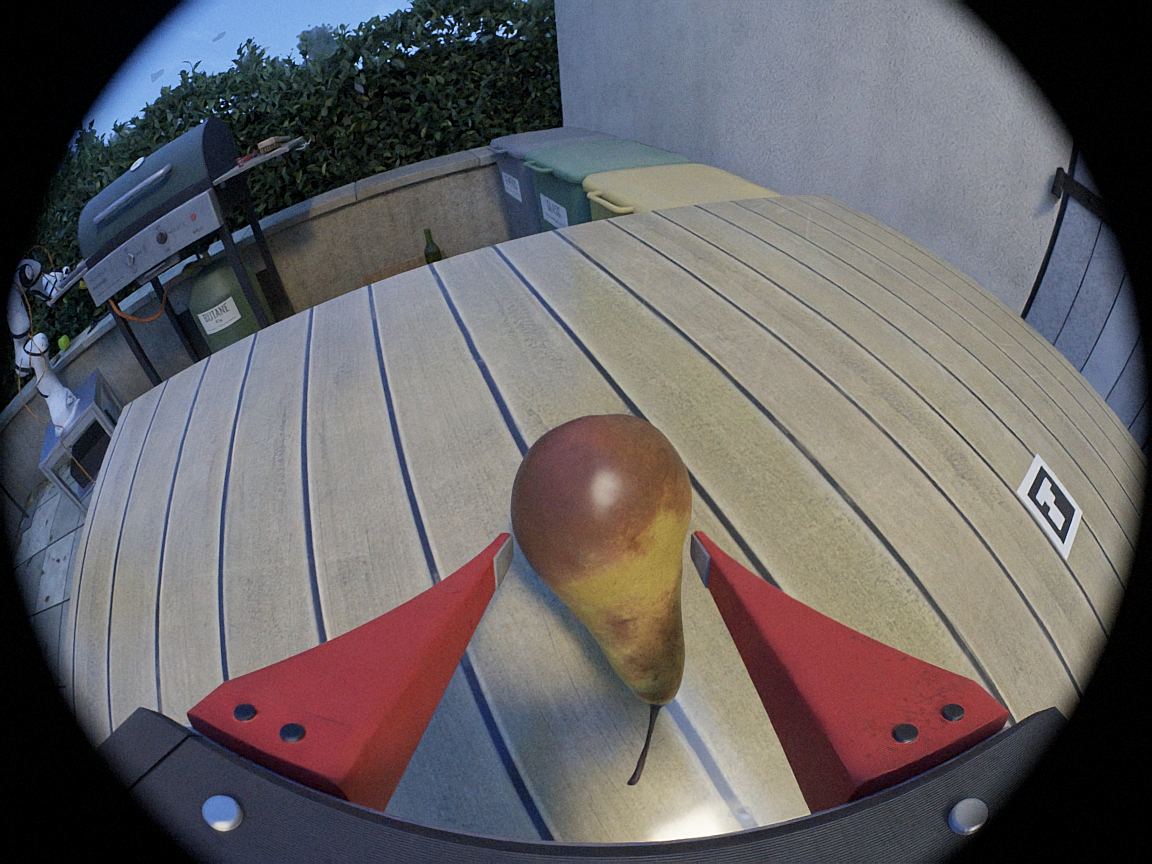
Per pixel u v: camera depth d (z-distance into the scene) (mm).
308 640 207
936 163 554
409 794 151
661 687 143
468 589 112
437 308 440
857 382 330
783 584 220
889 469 266
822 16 564
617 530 132
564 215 1231
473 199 1795
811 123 798
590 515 132
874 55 526
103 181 954
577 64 1572
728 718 174
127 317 899
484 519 264
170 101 986
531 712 184
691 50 993
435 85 1699
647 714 180
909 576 209
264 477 294
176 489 287
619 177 959
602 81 1484
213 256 1334
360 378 369
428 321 423
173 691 166
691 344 372
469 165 1649
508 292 450
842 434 292
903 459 270
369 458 303
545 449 146
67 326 1202
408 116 1705
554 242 534
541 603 226
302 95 1368
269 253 1393
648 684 143
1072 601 151
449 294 458
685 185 906
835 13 529
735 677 188
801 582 220
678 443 297
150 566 231
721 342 372
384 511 271
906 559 217
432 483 285
